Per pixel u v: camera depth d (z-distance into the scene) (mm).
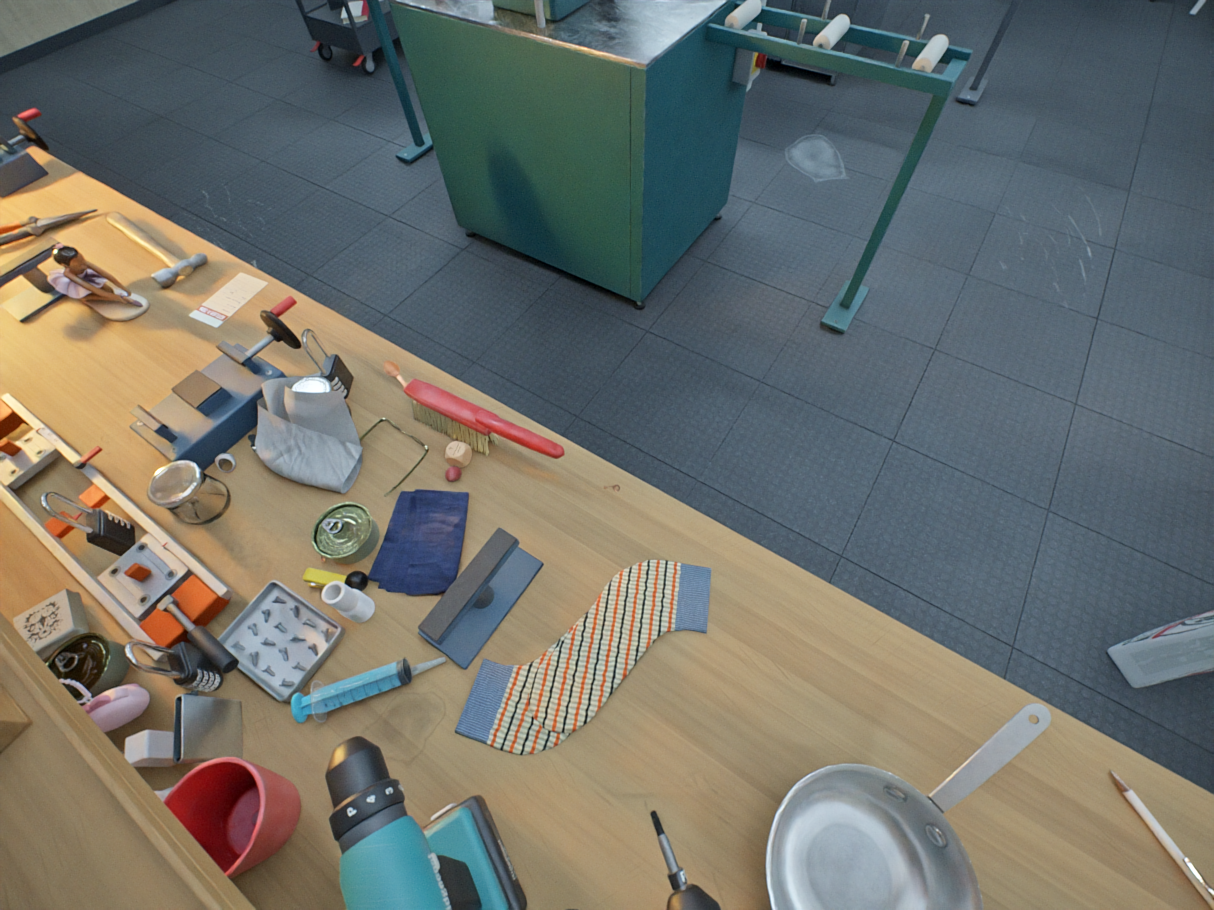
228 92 3355
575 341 2127
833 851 535
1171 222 2377
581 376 2032
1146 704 1384
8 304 1008
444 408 773
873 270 2279
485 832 524
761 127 2902
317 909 527
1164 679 1319
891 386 1954
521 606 679
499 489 768
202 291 1017
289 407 757
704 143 1951
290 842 557
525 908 522
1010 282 2212
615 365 2054
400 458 802
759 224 2467
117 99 3370
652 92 1503
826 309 2168
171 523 759
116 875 361
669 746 591
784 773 574
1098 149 2690
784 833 540
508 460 793
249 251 2504
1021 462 1770
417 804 571
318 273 2402
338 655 655
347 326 953
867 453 1810
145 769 597
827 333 2100
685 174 1937
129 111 3279
